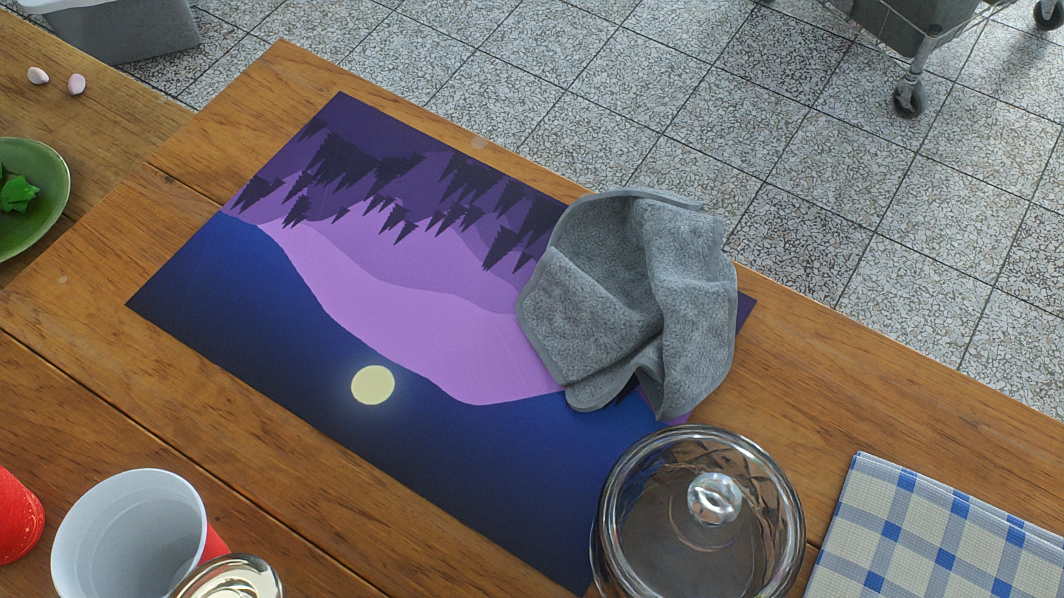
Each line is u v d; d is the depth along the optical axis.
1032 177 1.871
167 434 0.598
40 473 0.585
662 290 0.586
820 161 1.895
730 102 1.982
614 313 0.593
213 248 0.675
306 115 0.745
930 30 1.773
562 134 1.936
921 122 1.951
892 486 0.570
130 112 0.907
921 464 0.586
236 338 0.635
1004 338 1.675
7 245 0.808
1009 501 0.573
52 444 0.595
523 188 0.703
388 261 0.668
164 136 0.890
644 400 0.609
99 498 0.472
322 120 0.741
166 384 0.617
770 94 1.994
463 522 0.566
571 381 0.606
